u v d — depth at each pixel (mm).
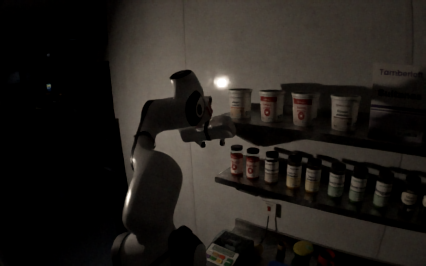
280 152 1346
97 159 5404
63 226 2983
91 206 3501
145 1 1649
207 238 1850
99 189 4028
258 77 1316
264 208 1460
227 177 1285
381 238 1115
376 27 938
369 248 1164
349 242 1223
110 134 6579
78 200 3657
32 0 1736
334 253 1253
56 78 6633
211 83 1497
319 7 1052
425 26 816
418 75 701
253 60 1308
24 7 1862
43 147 6346
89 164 5118
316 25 1083
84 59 7837
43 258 2362
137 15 1725
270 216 1478
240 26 1301
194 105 691
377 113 811
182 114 682
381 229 1108
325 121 1072
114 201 2651
